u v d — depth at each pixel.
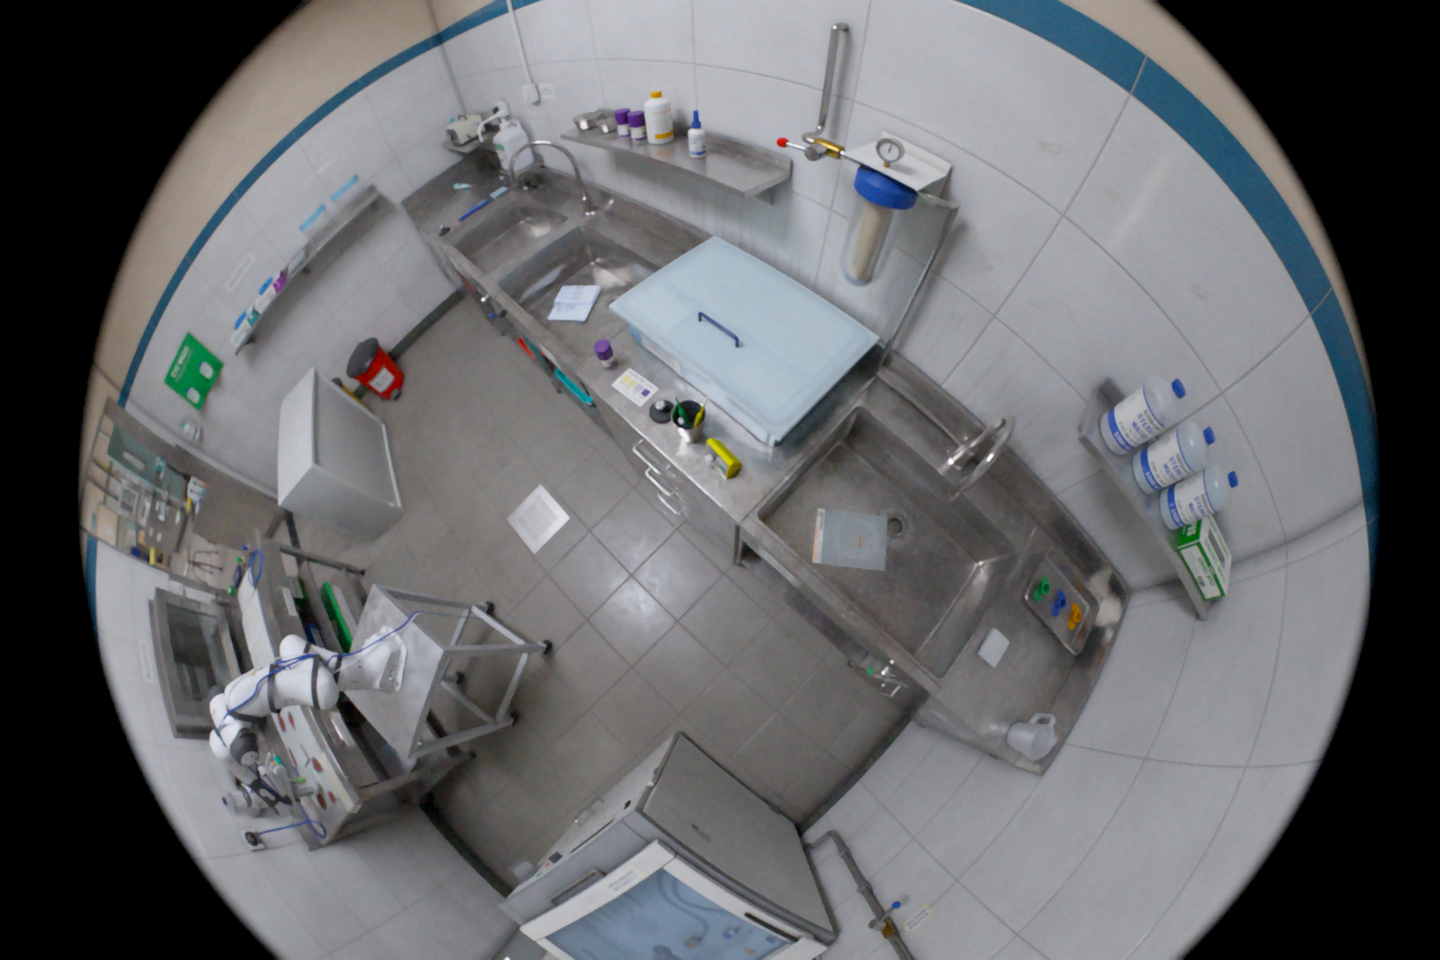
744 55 0.532
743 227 1.047
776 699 1.642
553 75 0.838
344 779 0.685
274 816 0.403
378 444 1.927
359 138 0.913
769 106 0.636
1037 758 0.672
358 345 1.847
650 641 1.724
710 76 0.629
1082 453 0.730
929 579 1.161
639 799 0.841
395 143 1.141
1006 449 0.932
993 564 1.071
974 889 0.499
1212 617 0.418
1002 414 0.875
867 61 0.415
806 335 0.987
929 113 0.443
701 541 1.870
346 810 0.638
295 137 0.523
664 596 1.789
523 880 0.729
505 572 1.810
